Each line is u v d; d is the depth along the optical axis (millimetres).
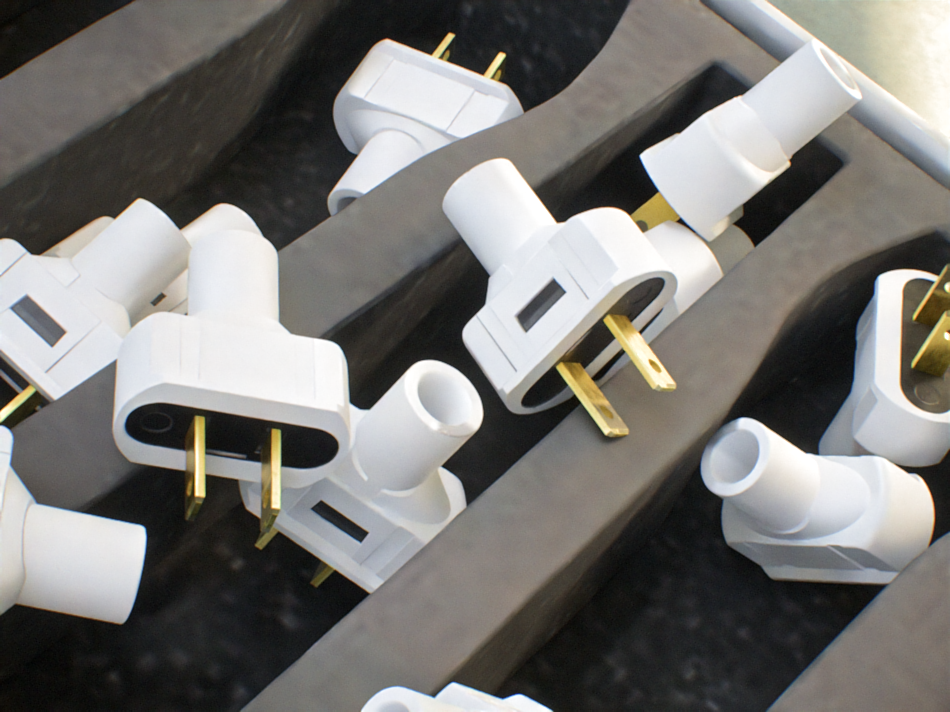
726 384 428
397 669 370
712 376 428
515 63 523
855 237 462
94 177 441
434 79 490
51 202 433
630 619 445
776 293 446
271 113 500
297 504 404
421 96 487
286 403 372
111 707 403
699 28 489
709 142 452
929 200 475
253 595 425
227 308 385
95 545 351
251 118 486
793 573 453
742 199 455
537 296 411
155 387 366
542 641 431
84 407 386
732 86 487
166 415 373
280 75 489
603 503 403
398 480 397
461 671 380
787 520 432
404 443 390
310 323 410
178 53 443
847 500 431
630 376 423
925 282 468
